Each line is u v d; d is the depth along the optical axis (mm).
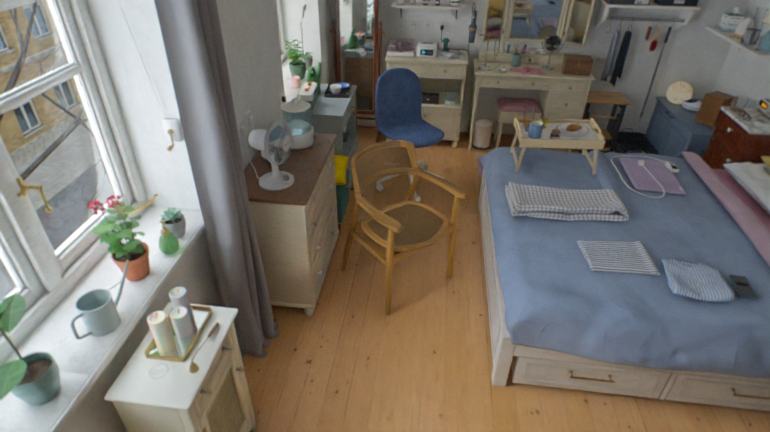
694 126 3957
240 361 2014
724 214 2777
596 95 4487
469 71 4676
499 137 4547
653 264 2374
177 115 2069
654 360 2135
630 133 4757
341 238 3513
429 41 4572
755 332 2067
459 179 4207
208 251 2479
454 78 4306
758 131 3269
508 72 4230
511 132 4942
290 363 2600
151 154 2200
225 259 2281
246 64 2635
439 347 2687
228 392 1939
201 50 1740
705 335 2094
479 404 2393
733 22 3906
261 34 2822
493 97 4785
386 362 2604
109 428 1773
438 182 2875
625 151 4625
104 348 1641
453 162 4462
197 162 2006
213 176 2028
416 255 3350
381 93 3794
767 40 3440
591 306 2162
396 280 3140
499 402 2402
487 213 3243
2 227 1583
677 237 2577
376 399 2417
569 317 2143
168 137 2105
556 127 3149
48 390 1441
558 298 2166
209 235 2200
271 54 3016
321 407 2381
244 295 2392
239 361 2002
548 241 2566
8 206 1569
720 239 2570
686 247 2516
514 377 2434
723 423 2305
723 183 3021
